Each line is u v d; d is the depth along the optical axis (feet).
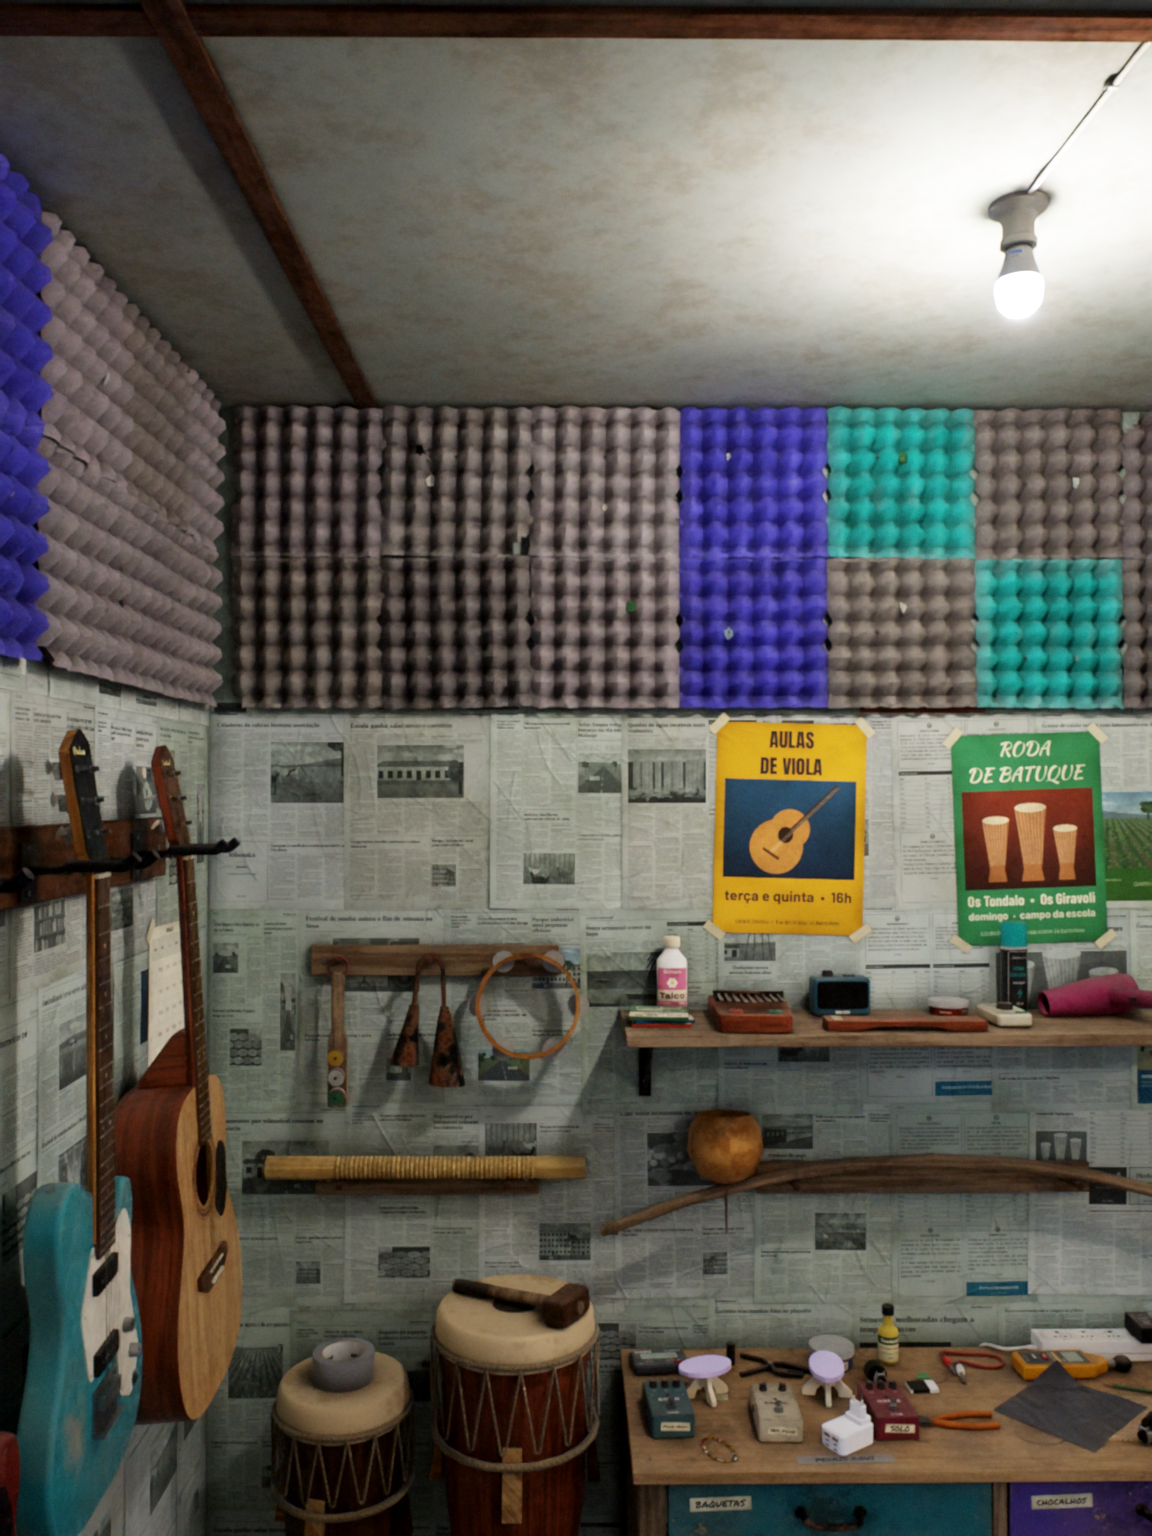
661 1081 7.786
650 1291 7.761
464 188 4.964
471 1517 6.772
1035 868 7.829
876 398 7.630
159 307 6.187
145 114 4.414
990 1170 7.736
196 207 5.123
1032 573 7.786
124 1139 5.790
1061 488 7.746
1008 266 5.044
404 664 7.755
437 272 5.772
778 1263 7.770
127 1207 5.311
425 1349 7.746
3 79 4.193
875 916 7.821
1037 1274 7.784
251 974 7.775
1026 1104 7.802
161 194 5.010
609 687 7.732
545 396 7.595
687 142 4.610
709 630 7.730
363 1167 7.561
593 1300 7.755
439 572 7.737
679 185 4.939
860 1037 6.985
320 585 7.706
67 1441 4.564
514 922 7.801
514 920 7.802
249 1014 7.771
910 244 5.472
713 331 6.516
